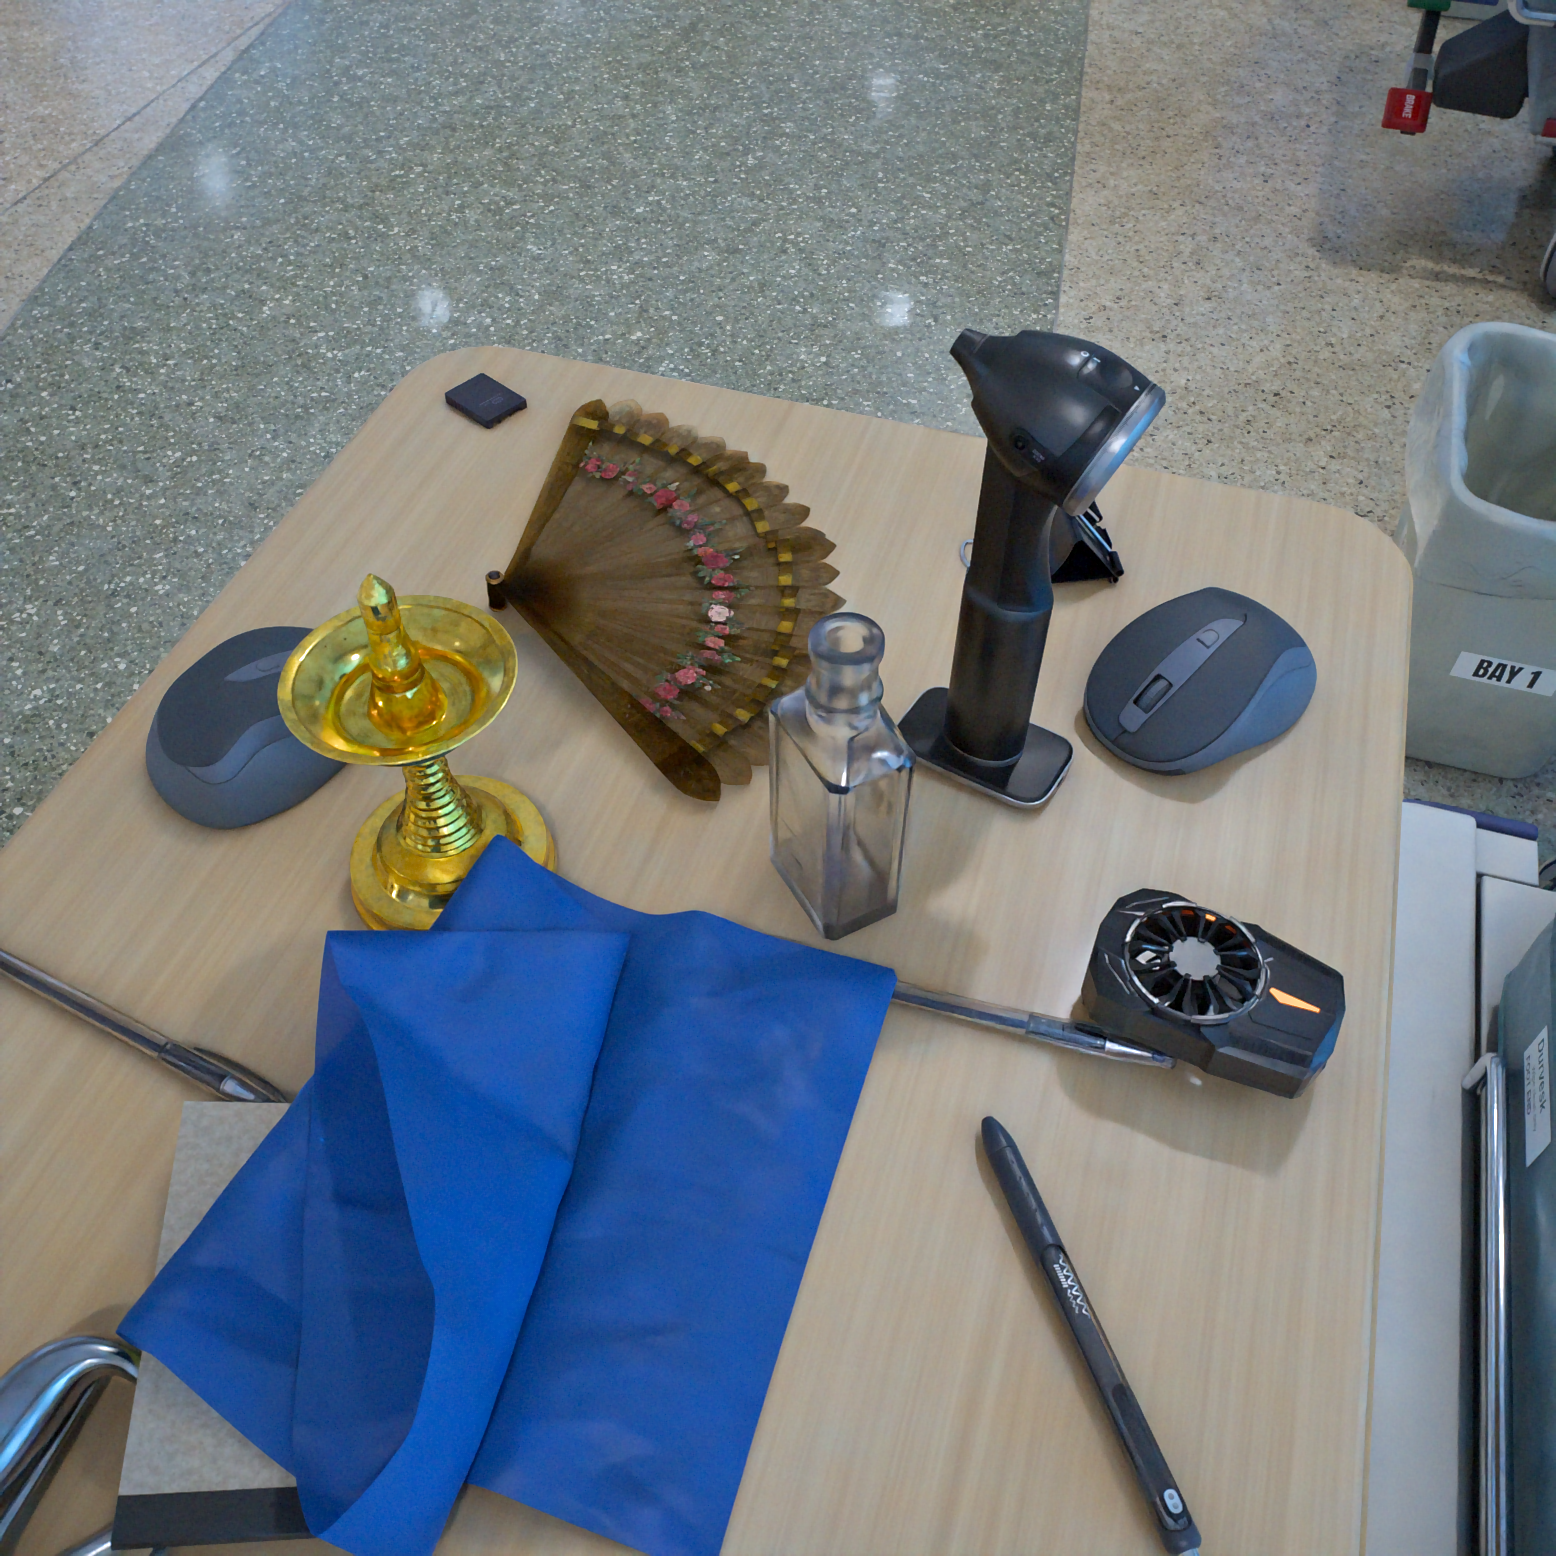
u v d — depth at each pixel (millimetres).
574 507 686
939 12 3173
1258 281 2447
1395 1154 836
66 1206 458
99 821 561
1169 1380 423
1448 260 2491
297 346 2320
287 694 458
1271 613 586
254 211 2604
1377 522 2030
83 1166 467
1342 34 3097
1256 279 2451
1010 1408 418
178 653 622
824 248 2518
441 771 495
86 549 1994
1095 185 2664
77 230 2560
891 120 2836
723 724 587
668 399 743
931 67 2992
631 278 2454
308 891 539
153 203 2623
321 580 652
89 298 2414
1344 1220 455
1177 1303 438
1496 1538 662
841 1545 394
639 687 608
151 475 2102
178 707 553
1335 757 582
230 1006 506
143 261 2491
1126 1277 443
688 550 666
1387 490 2077
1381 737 589
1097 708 582
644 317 2375
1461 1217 811
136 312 2386
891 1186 462
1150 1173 465
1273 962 476
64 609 1914
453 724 468
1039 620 510
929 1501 401
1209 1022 460
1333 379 2258
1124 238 2540
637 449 716
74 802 567
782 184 2668
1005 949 522
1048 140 2780
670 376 2265
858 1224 454
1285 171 2699
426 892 512
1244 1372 424
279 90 2924
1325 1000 467
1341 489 2079
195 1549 394
